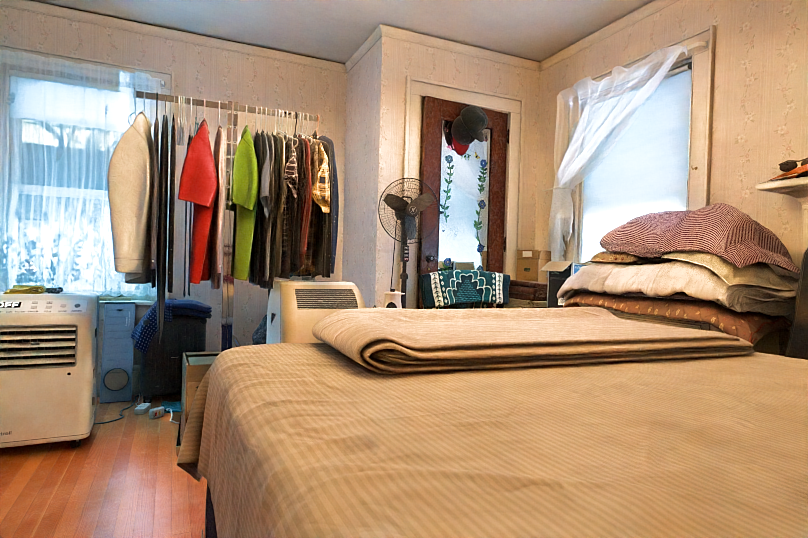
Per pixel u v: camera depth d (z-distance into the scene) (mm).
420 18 3223
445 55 3509
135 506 1868
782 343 2289
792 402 906
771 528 449
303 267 2714
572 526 439
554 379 1035
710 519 460
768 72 2372
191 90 3531
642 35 3012
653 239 2376
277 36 3538
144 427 2747
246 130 2470
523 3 3010
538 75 3834
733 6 2529
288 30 3443
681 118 2781
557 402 854
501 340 1189
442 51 3499
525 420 742
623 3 2983
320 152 2593
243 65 3668
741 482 546
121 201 2259
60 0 3148
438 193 3448
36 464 2225
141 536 1667
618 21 3140
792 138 2273
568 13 3112
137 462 2272
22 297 2360
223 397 970
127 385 3247
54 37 3207
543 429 706
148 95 2494
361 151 3638
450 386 946
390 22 3287
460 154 3539
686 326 2196
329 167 2575
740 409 847
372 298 3372
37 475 2113
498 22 3247
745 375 1141
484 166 3652
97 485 2033
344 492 492
